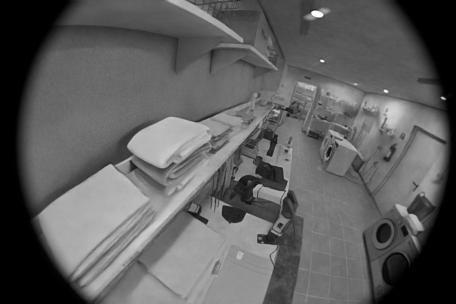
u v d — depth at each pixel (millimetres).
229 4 601
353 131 4342
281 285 1024
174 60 486
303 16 870
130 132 424
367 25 592
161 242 566
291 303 827
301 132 5550
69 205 162
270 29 1485
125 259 179
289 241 1548
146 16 201
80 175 270
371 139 3063
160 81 470
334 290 869
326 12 715
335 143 3046
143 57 359
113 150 374
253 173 1420
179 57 482
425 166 1092
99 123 303
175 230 650
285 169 1561
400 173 1713
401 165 1740
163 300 341
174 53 469
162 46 404
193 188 403
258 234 824
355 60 1497
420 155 1261
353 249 1334
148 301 314
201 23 270
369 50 965
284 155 1845
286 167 1600
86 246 122
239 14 521
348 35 915
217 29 314
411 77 830
